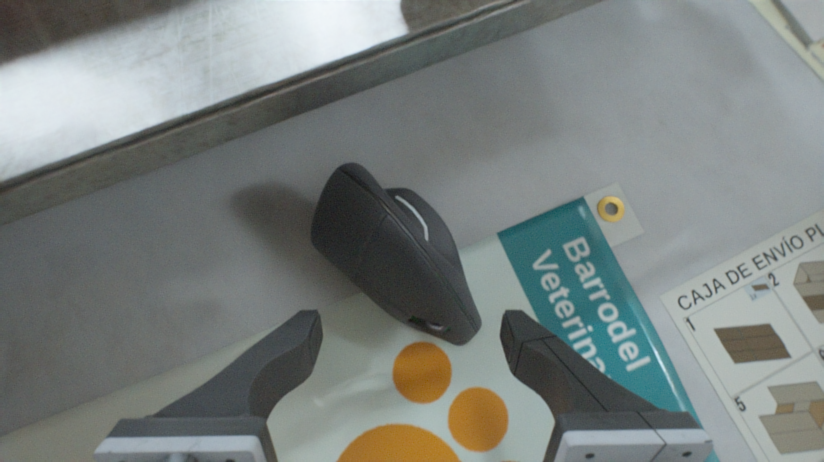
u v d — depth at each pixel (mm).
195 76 133
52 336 234
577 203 252
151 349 233
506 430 226
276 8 139
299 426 225
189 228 248
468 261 246
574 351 148
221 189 254
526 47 278
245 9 139
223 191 253
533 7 149
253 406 130
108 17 137
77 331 235
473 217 252
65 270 242
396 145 261
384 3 140
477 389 230
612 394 129
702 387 232
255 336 235
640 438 104
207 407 120
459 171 258
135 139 131
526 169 259
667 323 240
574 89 272
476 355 234
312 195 254
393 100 268
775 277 246
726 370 234
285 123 264
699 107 270
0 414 225
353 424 225
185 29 137
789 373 234
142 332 235
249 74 134
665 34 281
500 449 223
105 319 236
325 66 135
